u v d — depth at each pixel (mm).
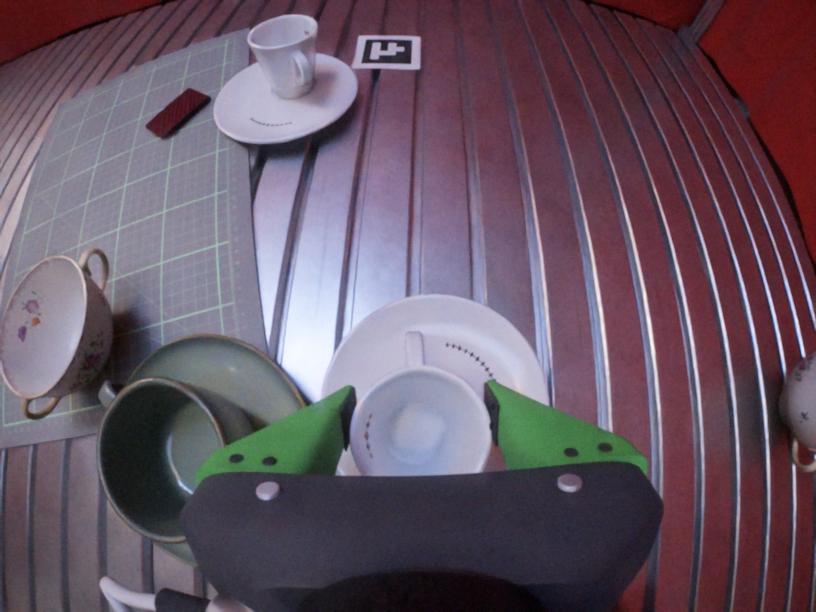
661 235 280
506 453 125
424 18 381
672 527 191
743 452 207
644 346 245
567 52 356
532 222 273
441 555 55
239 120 278
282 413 204
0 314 220
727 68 373
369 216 261
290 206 263
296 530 61
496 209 267
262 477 79
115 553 171
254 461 96
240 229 252
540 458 95
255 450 103
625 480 71
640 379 227
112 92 317
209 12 381
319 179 272
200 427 196
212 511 66
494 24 369
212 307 231
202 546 61
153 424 182
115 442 150
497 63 334
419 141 303
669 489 200
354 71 320
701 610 165
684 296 250
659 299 248
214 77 316
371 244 254
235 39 342
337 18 360
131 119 297
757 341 239
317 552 56
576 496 67
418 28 371
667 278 254
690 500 197
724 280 257
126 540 176
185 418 197
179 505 170
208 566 62
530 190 277
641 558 64
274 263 247
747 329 249
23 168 284
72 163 279
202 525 64
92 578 161
